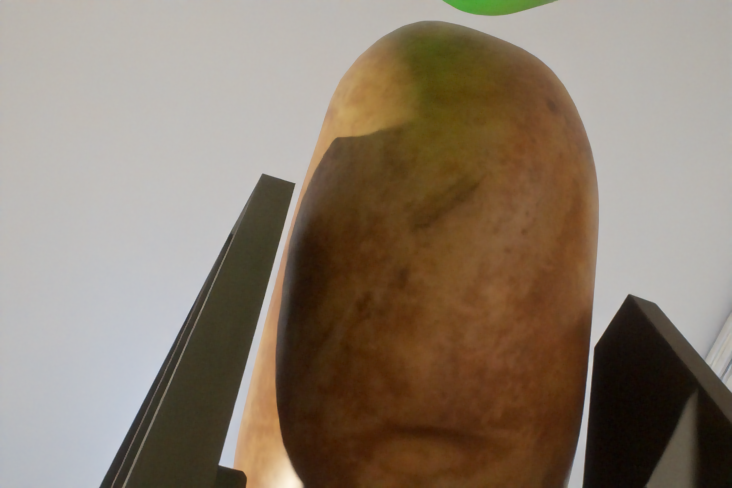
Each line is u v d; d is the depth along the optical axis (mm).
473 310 66
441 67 76
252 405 81
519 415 68
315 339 72
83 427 422
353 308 69
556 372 71
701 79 474
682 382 72
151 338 411
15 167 341
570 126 79
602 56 436
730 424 63
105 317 394
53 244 365
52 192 352
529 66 81
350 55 376
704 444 66
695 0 442
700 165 511
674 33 448
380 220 70
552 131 76
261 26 353
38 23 316
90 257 375
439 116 72
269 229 65
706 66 470
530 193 70
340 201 74
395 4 373
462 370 66
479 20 395
